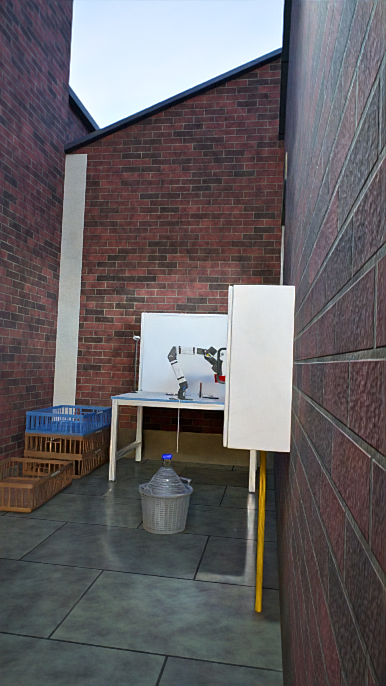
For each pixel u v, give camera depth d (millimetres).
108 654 1677
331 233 660
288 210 2664
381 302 348
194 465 4798
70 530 2863
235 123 5049
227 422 1632
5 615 1902
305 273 1147
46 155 4888
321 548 656
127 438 5078
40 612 1934
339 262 572
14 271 4353
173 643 1757
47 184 4930
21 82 4366
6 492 3548
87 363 5186
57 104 5095
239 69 5007
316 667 668
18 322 4451
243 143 5026
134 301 5135
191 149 5112
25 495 3491
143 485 3039
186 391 4822
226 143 5055
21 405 4555
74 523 2986
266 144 4987
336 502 533
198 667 1625
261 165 4985
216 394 4774
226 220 5017
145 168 5183
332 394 596
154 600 2067
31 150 4585
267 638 1813
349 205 510
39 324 4857
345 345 506
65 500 3458
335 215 624
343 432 500
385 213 344
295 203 1813
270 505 3533
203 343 4818
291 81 2917
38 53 4657
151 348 4898
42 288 4896
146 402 3987
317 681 652
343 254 542
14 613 1919
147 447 5040
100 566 2384
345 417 491
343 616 464
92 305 5207
